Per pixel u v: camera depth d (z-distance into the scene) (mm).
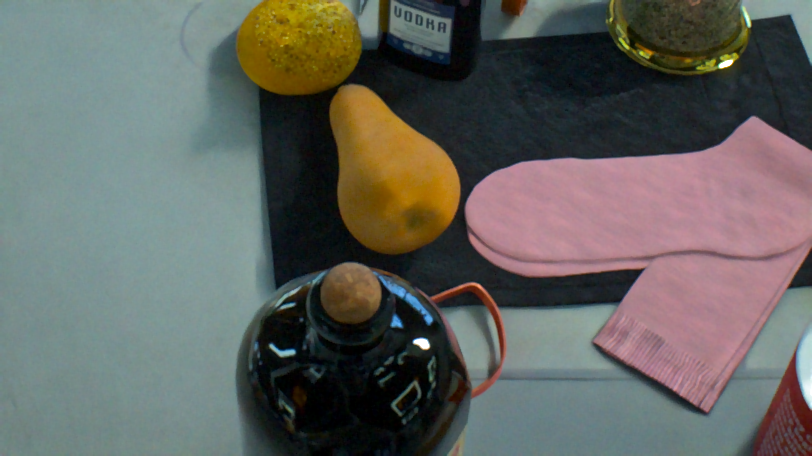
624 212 1009
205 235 1004
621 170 1027
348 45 1054
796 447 850
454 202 966
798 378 831
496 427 931
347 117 1010
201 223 1009
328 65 1045
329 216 1010
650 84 1072
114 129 1049
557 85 1070
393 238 959
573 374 952
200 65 1080
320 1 1064
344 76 1056
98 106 1059
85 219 1009
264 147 1038
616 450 924
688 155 1035
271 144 1040
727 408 940
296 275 985
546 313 977
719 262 988
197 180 1028
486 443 925
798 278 989
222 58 1084
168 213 1013
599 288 983
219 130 1050
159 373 949
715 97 1068
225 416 934
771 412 884
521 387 946
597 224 1004
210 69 1078
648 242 996
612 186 1020
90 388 942
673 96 1067
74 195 1019
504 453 922
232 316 972
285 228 1004
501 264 990
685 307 973
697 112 1060
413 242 966
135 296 978
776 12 1116
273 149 1038
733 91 1071
